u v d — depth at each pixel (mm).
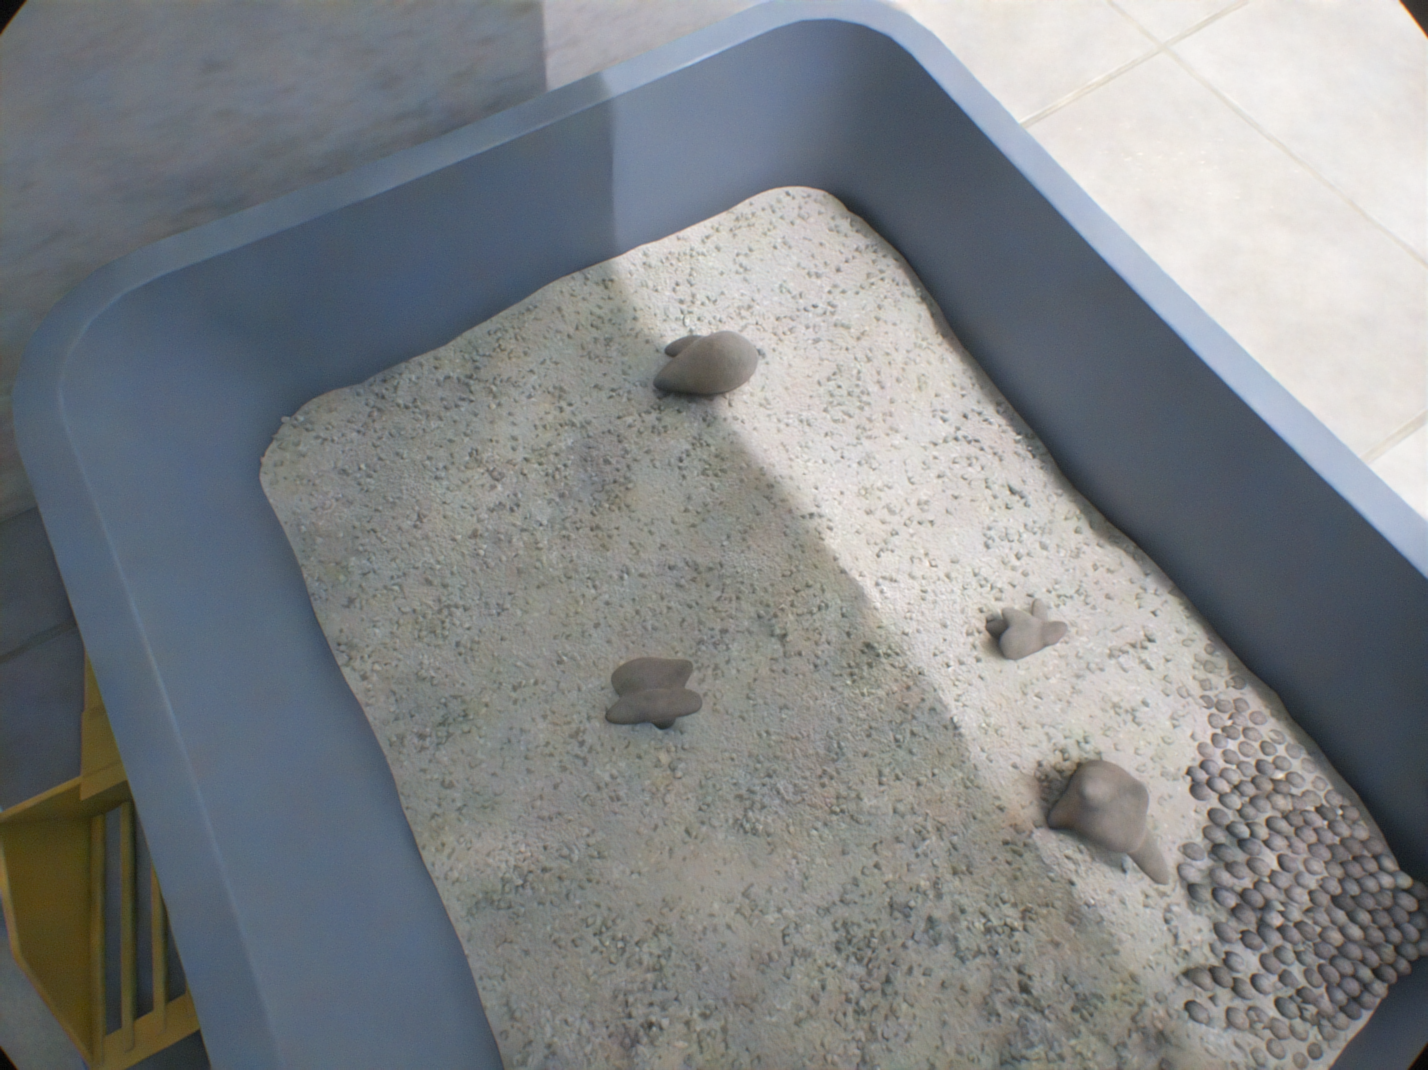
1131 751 240
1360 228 398
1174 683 248
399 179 225
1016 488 276
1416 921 225
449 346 297
